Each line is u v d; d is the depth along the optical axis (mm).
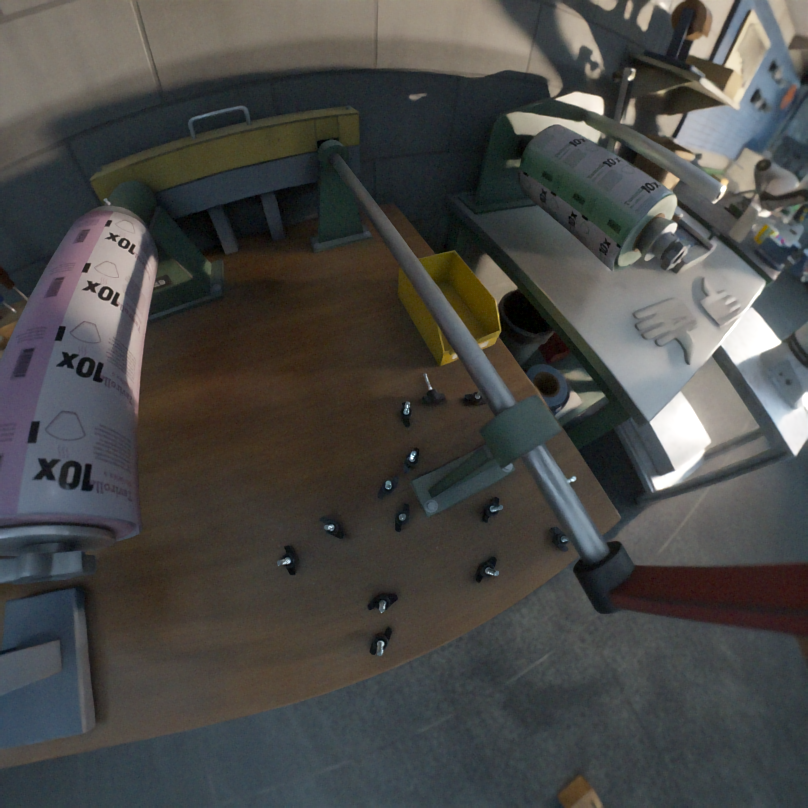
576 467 363
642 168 929
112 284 229
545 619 784
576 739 481
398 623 242
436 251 970
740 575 66
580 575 140
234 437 360
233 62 369
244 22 327
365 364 449
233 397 396
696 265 725
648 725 469
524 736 508
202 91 380
